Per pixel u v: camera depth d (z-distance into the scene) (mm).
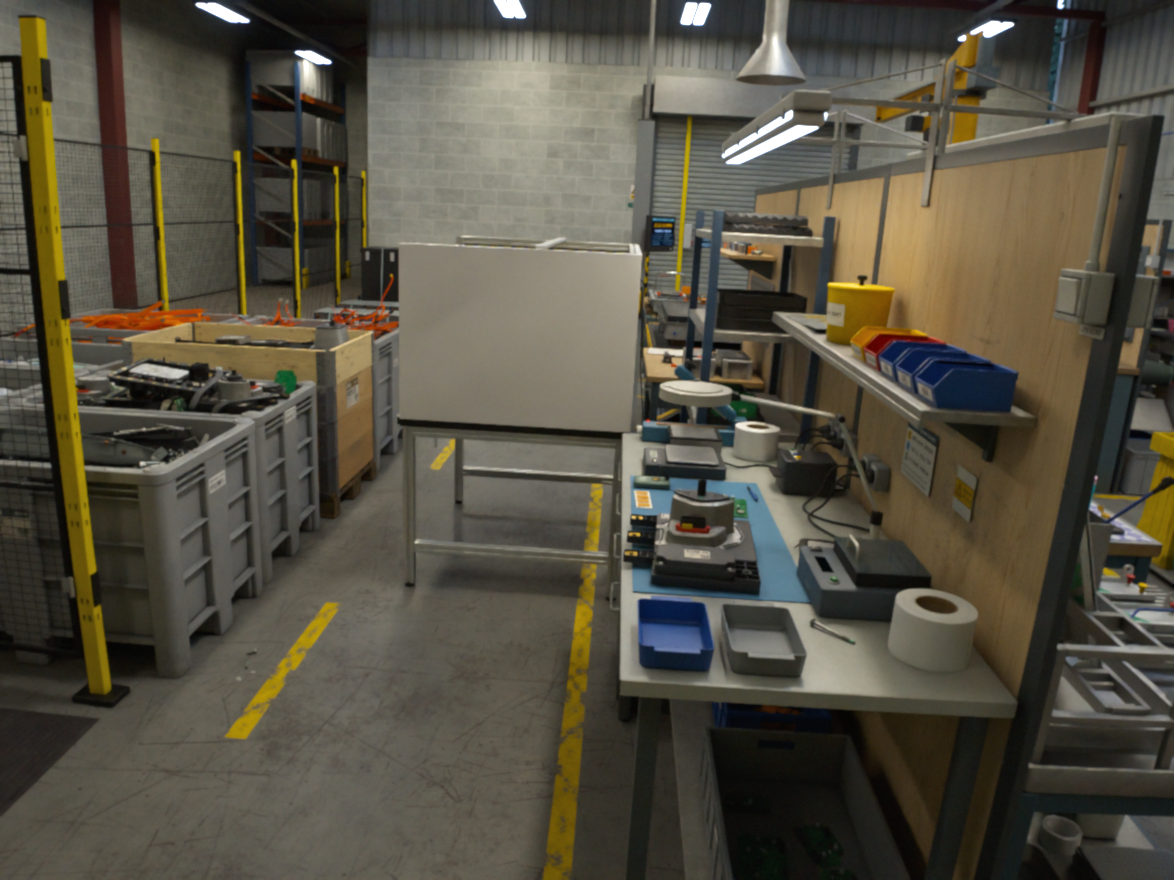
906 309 2275
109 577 2988
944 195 2036
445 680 3147
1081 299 1300
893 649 1638
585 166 12982
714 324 3280
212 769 2569
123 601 3012
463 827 2391
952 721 1806
